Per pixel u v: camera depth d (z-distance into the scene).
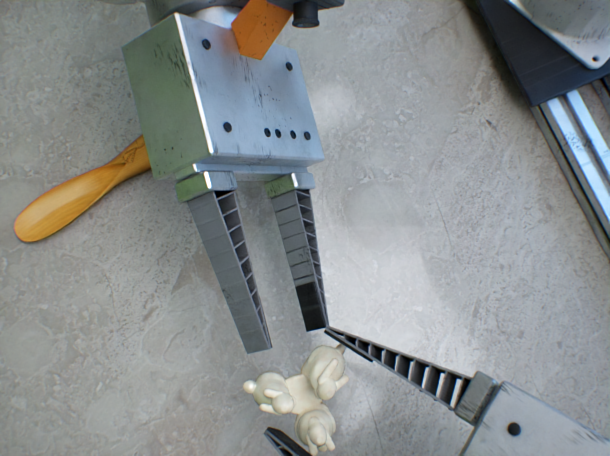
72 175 0.573
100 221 0.564
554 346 0.544
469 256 0.559
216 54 0.395
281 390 0.403
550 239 0.562
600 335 0.546
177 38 0.374
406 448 0.527
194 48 0.378
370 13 0.604
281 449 0.399
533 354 0.542
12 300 0.551
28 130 0.581
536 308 0.550
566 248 0.560
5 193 0.569
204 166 0.383
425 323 0.547
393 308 0.550
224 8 0.418
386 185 0.571
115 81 0.590
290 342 0.544
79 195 0.565
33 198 0.568
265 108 0.424
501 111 0.585
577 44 0.553
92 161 0.575
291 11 0.417
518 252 0.560
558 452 0.314
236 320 0.395
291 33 0.600
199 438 0.529
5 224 0.564
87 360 0.541
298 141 0.447
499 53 0.596
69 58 0.594
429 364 0.372
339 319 0.548
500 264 0.557
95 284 0.554
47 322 0.547
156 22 0.419
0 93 0.587
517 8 0.561
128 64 0.396
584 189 0.549
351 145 0.579
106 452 0.527
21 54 0.595
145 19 0.602
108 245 0.560
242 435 0.529
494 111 0.585
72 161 0.575
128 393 0.536
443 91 0.589
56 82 0.590
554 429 0.318
